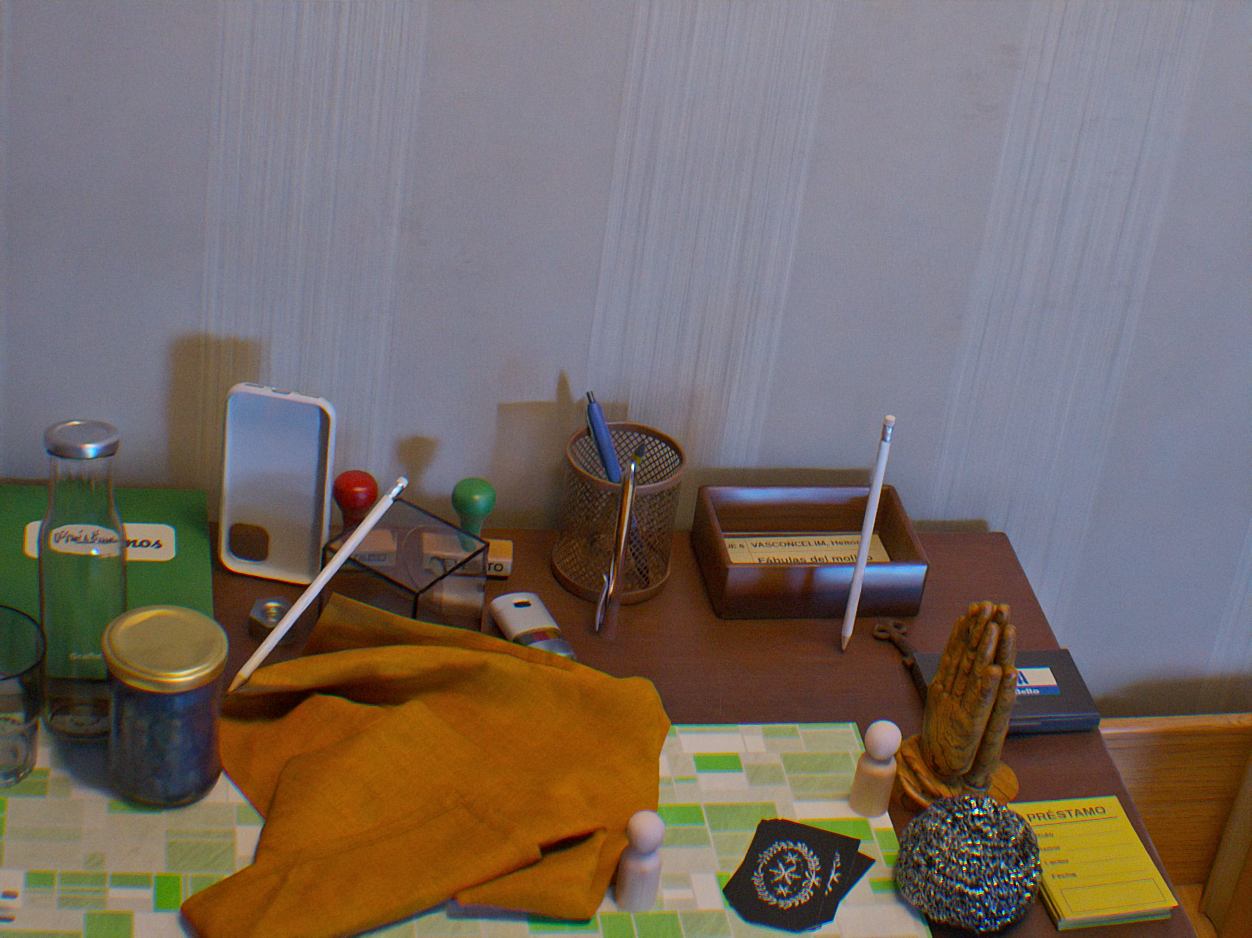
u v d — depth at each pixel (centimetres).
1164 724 193.5
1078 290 178.7
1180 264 179.5
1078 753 161.7
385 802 144.2
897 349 177.9
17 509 165.1
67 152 158.6
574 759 152.3
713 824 149.9
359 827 142.3
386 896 136.9
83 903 134.6
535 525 178.4
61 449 142.2
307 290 166.5
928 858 144.2
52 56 155.6
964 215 174.1
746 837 149.3
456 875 139.3
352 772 144.6
